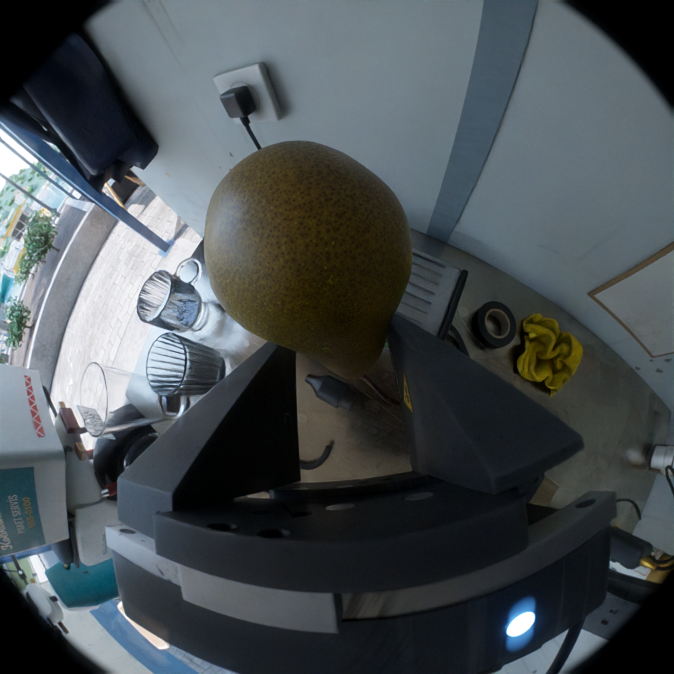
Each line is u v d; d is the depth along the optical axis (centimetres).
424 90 12.0
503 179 16.5
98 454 51.6
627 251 11.0
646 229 7.4
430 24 5.6
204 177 41.2
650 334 13.4
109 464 55.2
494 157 14.9
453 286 22.3
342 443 26.8
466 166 17.7
